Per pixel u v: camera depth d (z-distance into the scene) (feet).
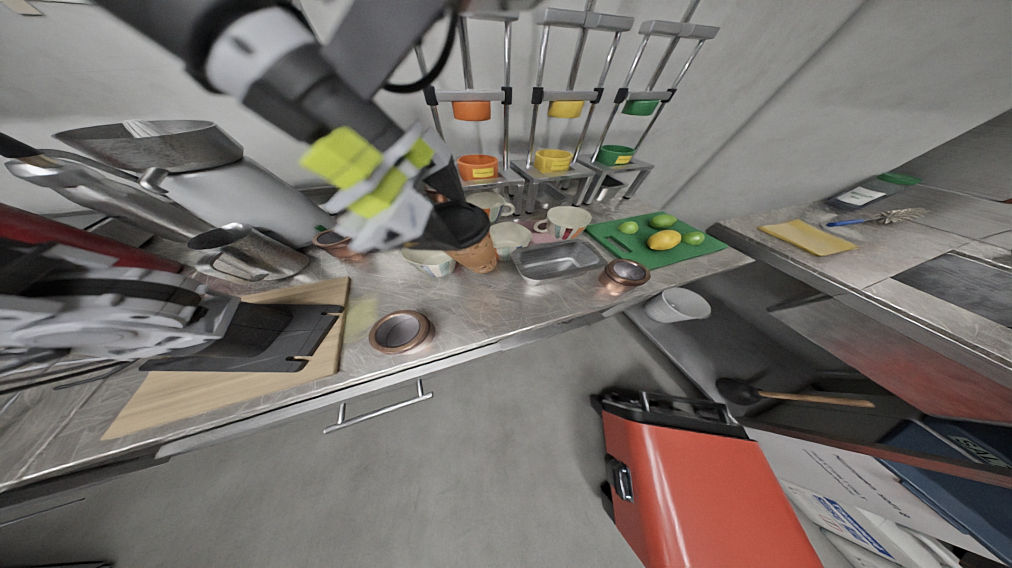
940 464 1.314
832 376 2.749
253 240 1.062
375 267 1.349
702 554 1.464
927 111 1.785
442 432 2.759
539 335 3.059
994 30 1.503
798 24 1.840
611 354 3.575
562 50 1.505
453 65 1.401
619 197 2.189
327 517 2.221
